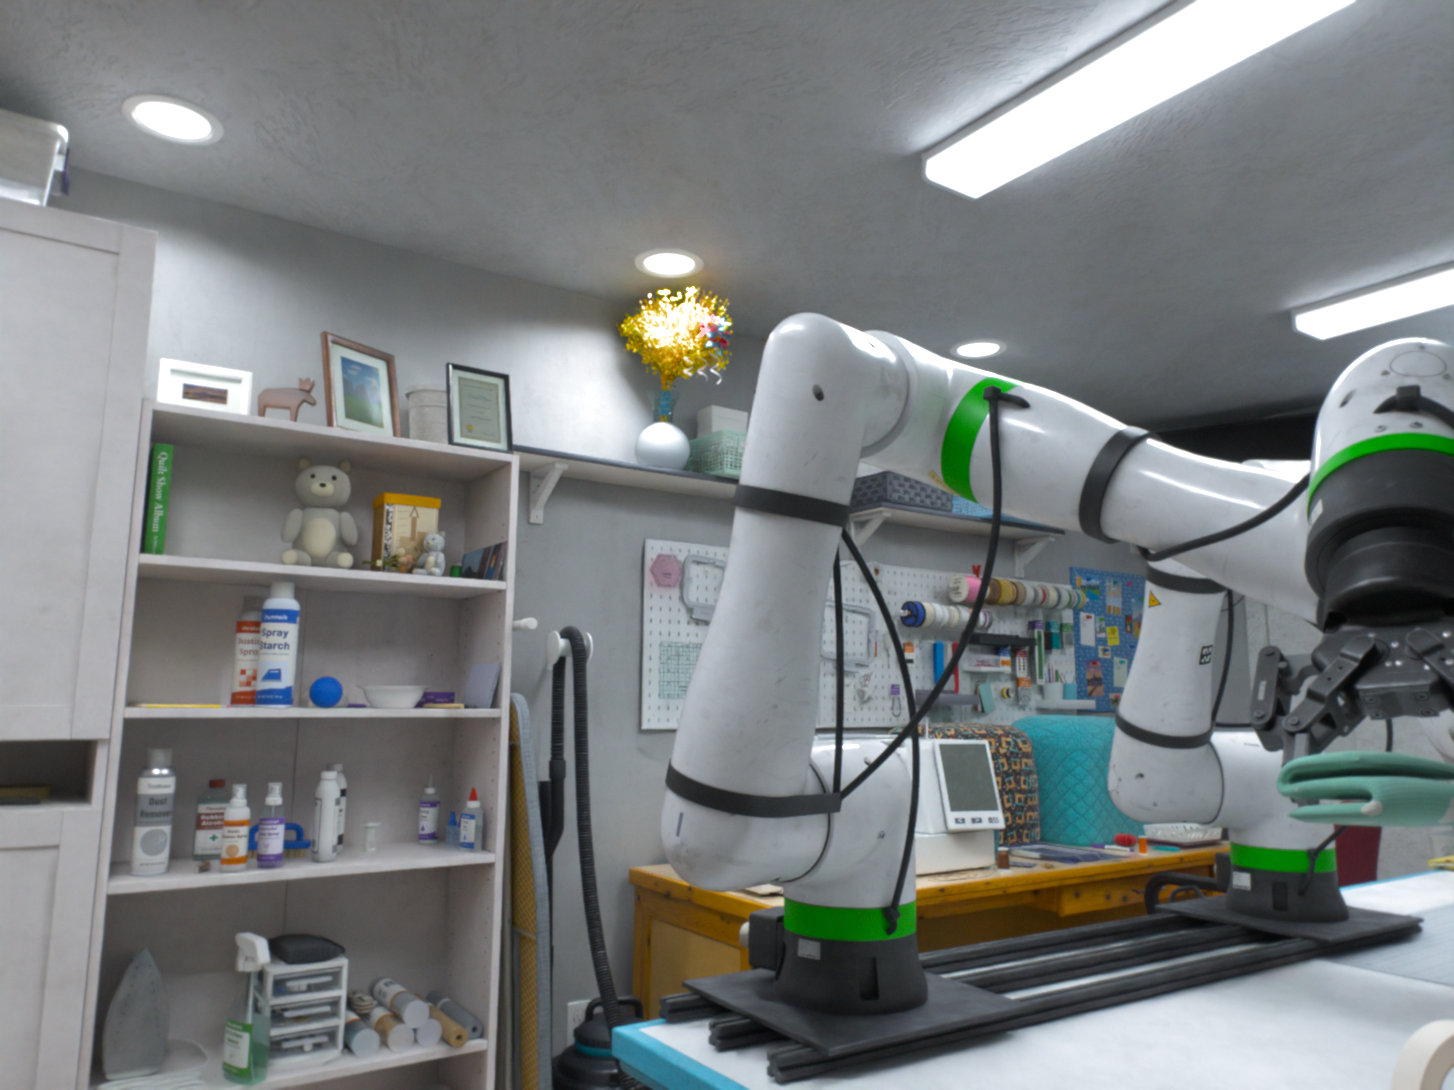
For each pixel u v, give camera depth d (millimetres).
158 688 2271
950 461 971
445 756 2614
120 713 1962
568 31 1835
